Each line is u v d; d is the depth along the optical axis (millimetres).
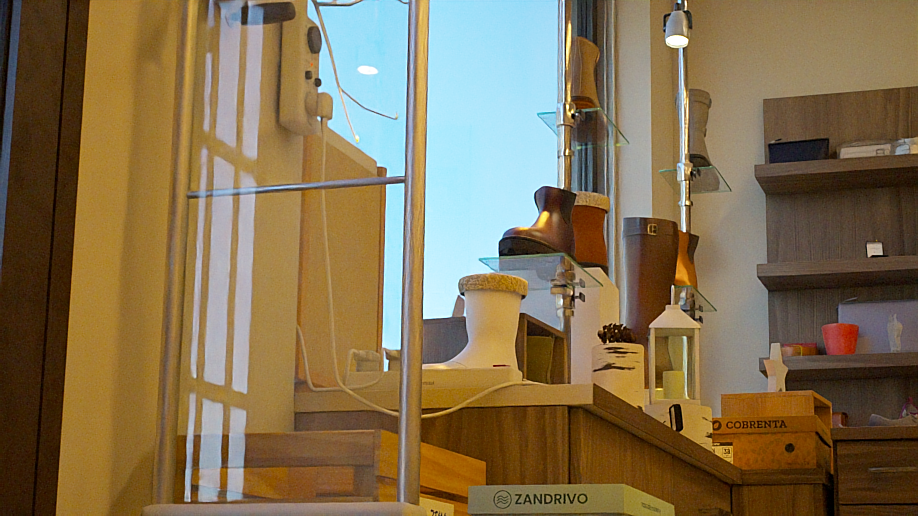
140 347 2178
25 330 1935
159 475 2031
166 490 2028
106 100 2131
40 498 1941
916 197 5281
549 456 2473
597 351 3156
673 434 2988
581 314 3571
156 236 2235
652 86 5336
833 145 5399
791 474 3617
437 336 3291
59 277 2005
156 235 2235
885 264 5044
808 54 5514
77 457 2021
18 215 1934
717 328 5419
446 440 2529
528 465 2481
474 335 3126
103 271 2101
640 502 2151
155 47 2260
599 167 5309
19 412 1914
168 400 2050
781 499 3618
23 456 1917
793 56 5528
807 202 5387
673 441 2984
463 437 2521
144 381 2183
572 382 3545
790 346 5270
